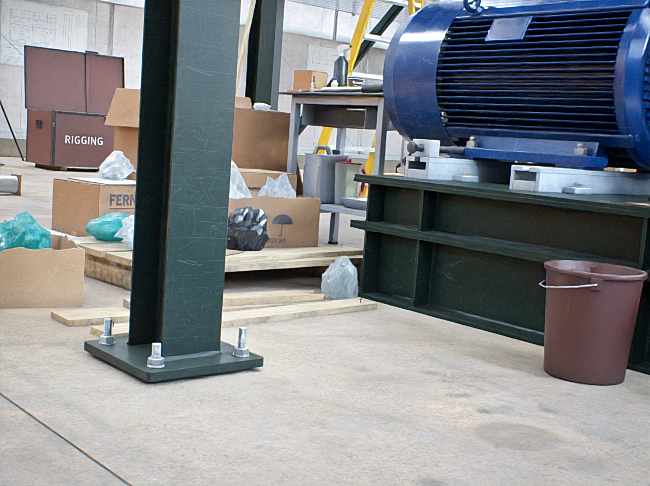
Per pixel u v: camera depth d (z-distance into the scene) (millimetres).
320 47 14671
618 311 2080
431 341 2456
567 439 1694
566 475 1503
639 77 2724
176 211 1897
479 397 1936
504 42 3081
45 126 9108
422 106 3376
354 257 3239
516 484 1445
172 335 1933
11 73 11448
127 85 12525
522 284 2638
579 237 2487
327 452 1528
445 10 3388
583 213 2476
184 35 1851
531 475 1491
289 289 3118
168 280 1908
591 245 2459
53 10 11687
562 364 2134
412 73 3373
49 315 2428
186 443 1521
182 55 1854
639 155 2848
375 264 3085
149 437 1537
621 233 2388
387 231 2957
